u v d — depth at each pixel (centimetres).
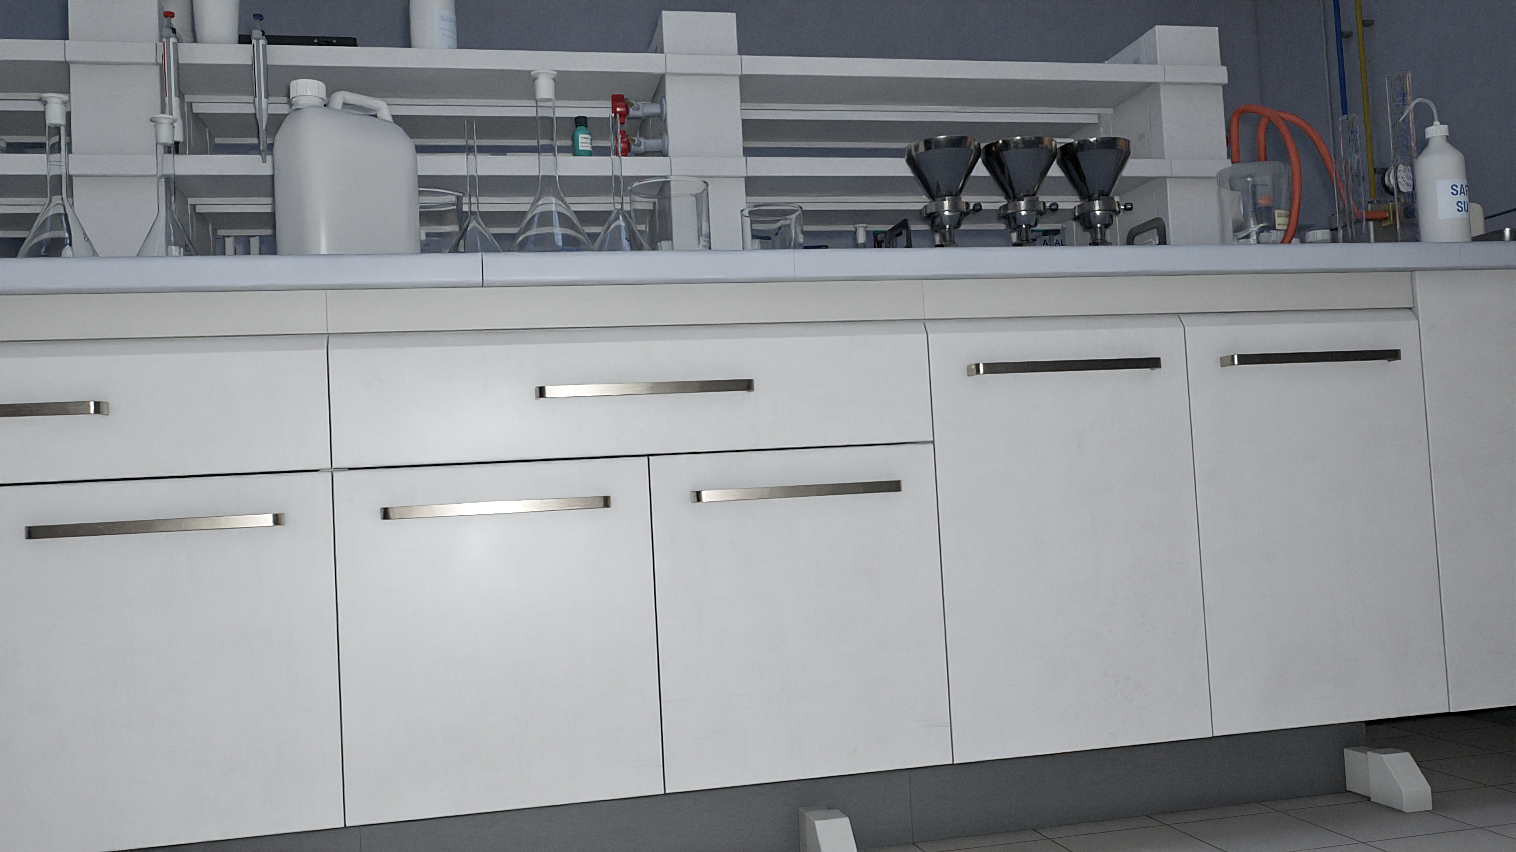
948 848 196.5
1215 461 193.3
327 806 163.4
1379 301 202.0
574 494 172.5
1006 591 184.9
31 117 244.0
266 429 164.6
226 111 244.0
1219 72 258.7
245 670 162.3
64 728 157.5
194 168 215.7
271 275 162.5
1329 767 216.7
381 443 167.5
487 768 167.9
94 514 159.6
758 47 630.1
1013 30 660.0
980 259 183.4
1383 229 242.0
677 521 175.3
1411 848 184.0
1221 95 260.8
